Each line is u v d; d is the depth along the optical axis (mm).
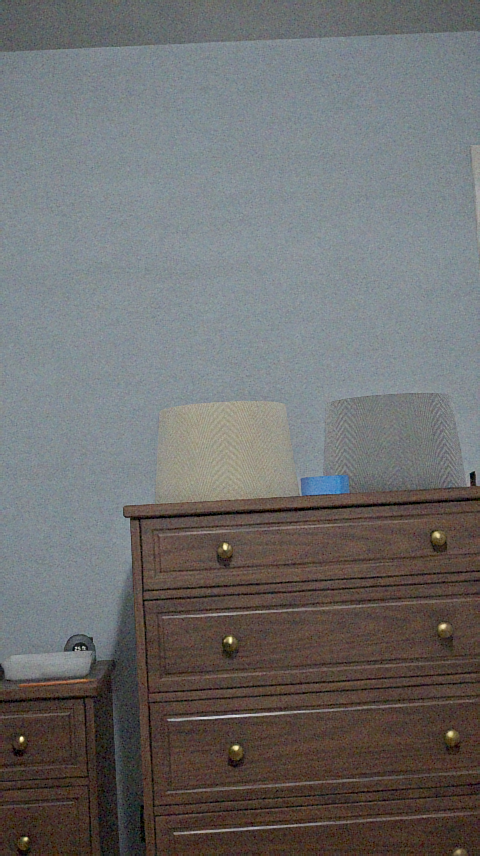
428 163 3077
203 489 2307
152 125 3069
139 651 2213
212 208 3054
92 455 2993
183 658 2216
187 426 2343
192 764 2200
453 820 2211
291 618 2231
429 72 3098
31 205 3044
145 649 2215
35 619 2955
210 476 2307
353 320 3038
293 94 3085
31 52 3078
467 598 2249
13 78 3071
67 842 2459
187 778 2197
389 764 2215
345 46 3099
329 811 2202
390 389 3025
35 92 3069
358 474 2356
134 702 2943
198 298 3033
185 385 3013
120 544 2975
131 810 2920
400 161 3076
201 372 3017
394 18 3003
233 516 2242
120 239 3041
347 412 2394
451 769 2221
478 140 3086
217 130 3072
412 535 2254
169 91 3078
